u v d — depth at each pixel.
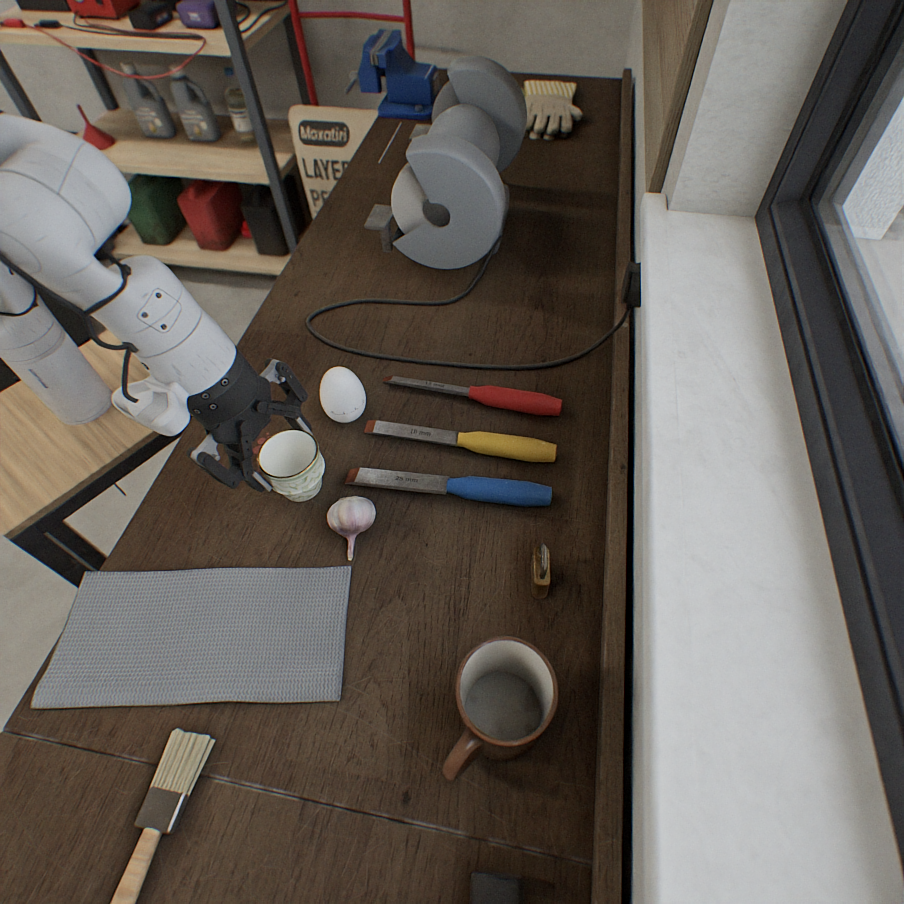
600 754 0.491
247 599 0.600
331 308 0.884
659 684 0.356
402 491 0.681
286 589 0.606
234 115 1.931
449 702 0.538
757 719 0.343
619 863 0.444
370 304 0.891
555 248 0.973
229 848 0.472
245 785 0.501
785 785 0.322
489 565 0.622
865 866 0.300
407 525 0.653
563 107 1.250
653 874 0.301
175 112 2.199
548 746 0.514
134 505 1.728
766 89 0.564
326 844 0.472
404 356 0.820
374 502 0.673
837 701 0.348
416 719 0.529
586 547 0.633
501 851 0.467
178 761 0.500
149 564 0.629
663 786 0.323
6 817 0.488
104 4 1.684
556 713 0.530
